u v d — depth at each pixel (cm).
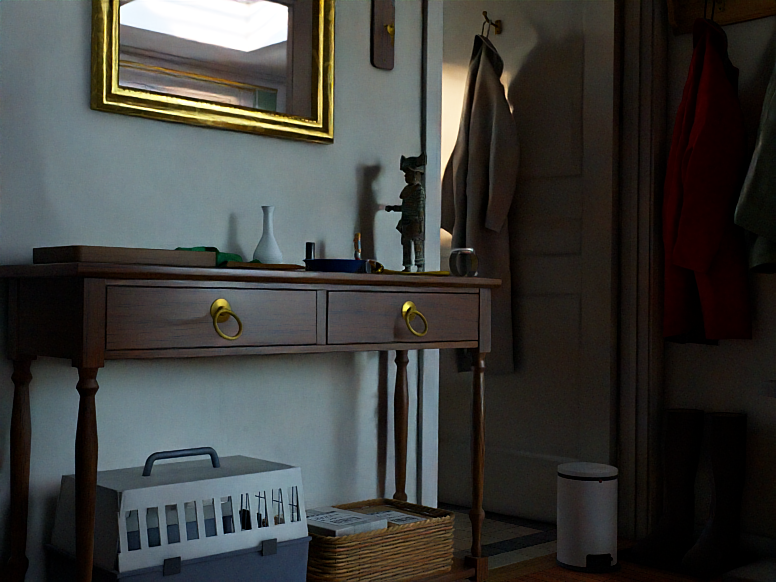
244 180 216.5
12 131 182.3
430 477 252.9
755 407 303.7
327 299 192.8
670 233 306.2
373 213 241.9
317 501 230.2
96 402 193.4
